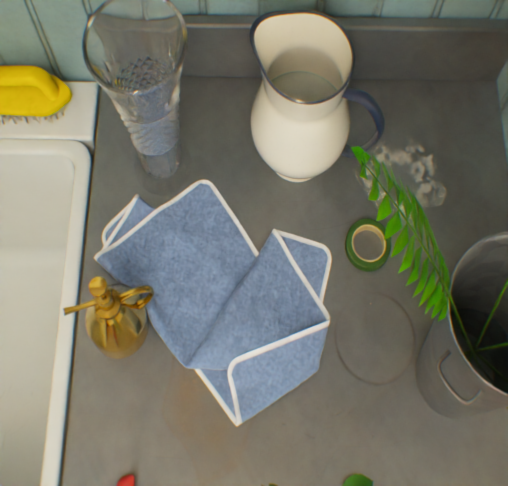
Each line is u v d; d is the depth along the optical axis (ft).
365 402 2.874
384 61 3.260
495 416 2.852
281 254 3.061
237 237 3.113
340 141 2.914
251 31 2.675
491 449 2.808
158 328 2.926
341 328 2.979
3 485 3.922
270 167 3.030
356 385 2.898
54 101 3.359
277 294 2.998
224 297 3.000
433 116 3.322
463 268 2.321
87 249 3.107
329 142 2.852
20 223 4.041
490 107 3.337
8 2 3.067
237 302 2.946
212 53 3.234
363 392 2.888
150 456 2.807
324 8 3.059
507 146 4.047
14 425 4.036
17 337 4.211
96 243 3.116
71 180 3.612
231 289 3.008
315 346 2.882
